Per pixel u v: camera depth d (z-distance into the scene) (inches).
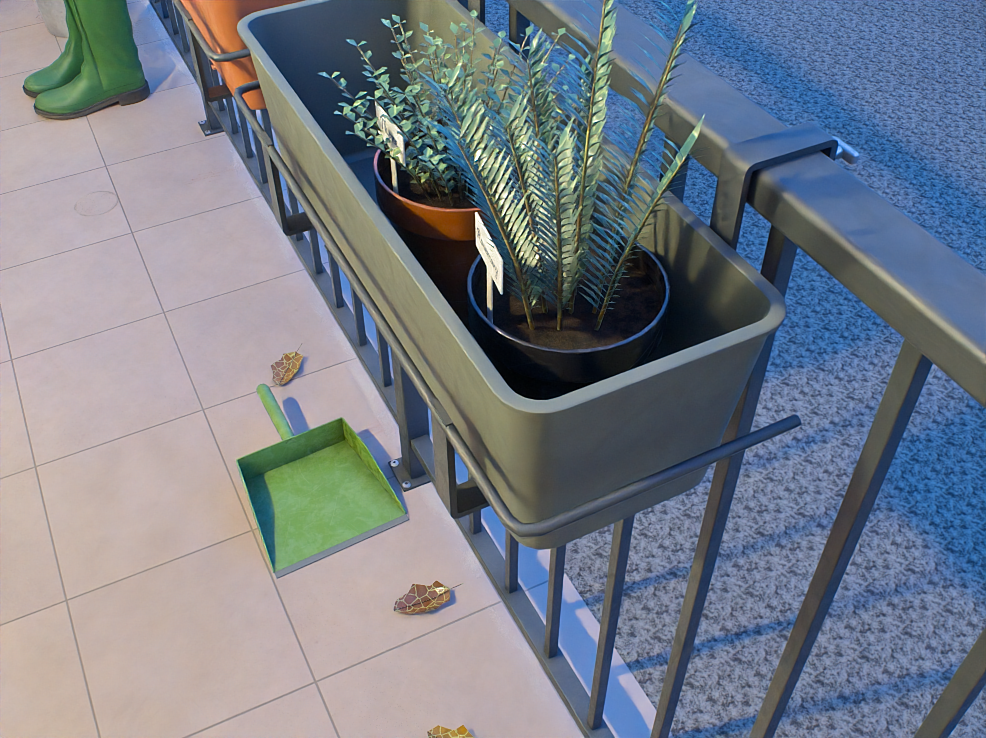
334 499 65.31
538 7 29.04
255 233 86.09
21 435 69.56
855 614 59.10
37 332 77.24
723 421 23.80
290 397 72.09
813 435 69.29
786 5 118.07
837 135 97.18
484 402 21.84
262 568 61.64
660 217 25.06
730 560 61.96
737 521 64.09
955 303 19.04
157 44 111.64
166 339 76.56
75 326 77.70
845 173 22.22
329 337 76.60
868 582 60.69
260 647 57.73
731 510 64.72
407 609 59.33
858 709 54.77
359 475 66.75
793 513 64.50
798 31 113.18
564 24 28.00
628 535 38.49
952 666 56.54
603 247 23.71
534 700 55.32
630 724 54.26
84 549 62.64
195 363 74.65
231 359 74.94
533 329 23.59
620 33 27.09
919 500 65.14
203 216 87.94
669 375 21.04
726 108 24.24
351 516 64.33
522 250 21.75
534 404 19.76
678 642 36.52
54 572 61.40
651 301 24.29
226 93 40.81
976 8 118.01
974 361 18.26
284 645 57.82
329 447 68.52
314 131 27.06
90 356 75.26
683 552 62.42
